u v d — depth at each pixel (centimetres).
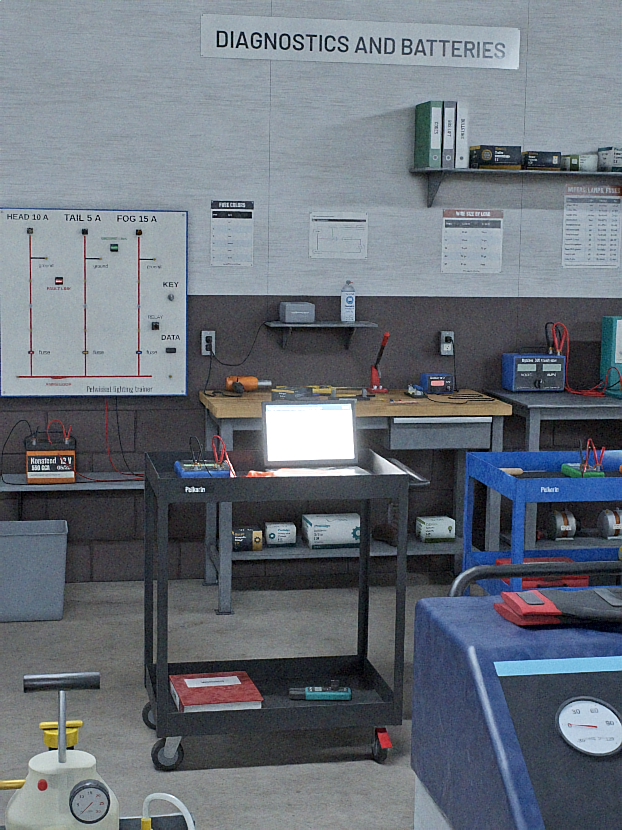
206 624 591.1
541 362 662.0
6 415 639.0
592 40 667.5
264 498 420.7
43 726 175.2
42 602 590.2
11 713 480.4
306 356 661.9
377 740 439.4
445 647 185.9
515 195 670.6
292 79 643.2
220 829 391.0
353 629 587.3
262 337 656.7
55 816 165.2
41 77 622.3
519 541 436.5
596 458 470.2
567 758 166.2
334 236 656.6
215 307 650.7
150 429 652.3
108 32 625.1
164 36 629.9
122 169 634.3
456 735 181.5
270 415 462.9
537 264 677.3
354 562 679.8
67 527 597.5
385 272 663.7
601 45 668.7
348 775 431.0
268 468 470.0
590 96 671.0
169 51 631.2
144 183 637.0
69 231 627.7
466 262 670.3
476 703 173.1
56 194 630.3
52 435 644.1
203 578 667.2
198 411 655.4
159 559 416.7
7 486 612.1
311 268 656.7
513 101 664.2
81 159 630.3
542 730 168.8
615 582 462.1
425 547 646.7
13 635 570.9
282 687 471.2
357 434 671.5
